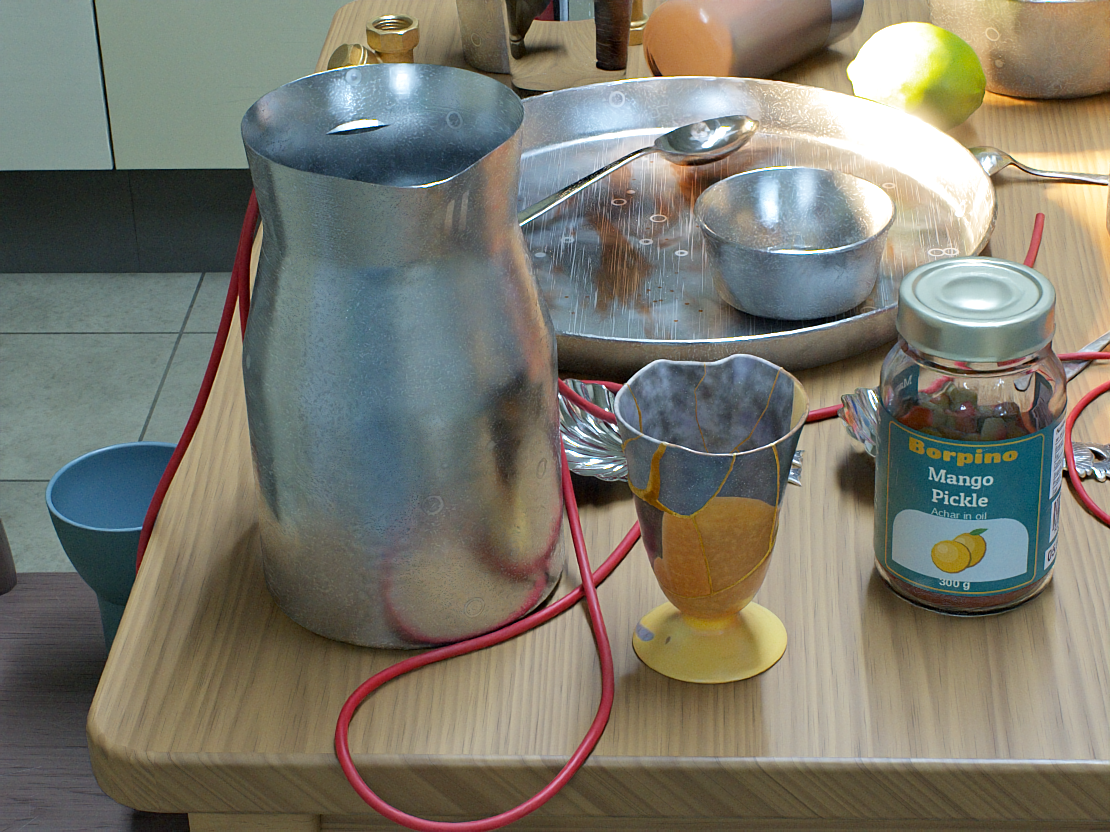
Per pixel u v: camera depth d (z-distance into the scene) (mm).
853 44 1484
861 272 1186
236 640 999
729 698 956
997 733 933
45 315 2870
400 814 912
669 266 1253
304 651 991
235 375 1178
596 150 1370
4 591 1569
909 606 1003
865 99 1349
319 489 958
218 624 1009
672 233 1283
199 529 1068
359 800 941
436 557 966
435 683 971
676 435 974
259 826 989
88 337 2823
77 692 1481
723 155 1329
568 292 1233
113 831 1373
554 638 993
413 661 976
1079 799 922
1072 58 1380
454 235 919
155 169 2887
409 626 979
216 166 2814
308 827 988
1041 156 1347
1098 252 1252
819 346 1151
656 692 961
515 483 969
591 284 1239
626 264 1256
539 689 965
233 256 2933
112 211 2915
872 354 1174
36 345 2811
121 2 2729
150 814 1384
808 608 1004
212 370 1043
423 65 983
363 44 1510
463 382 938
